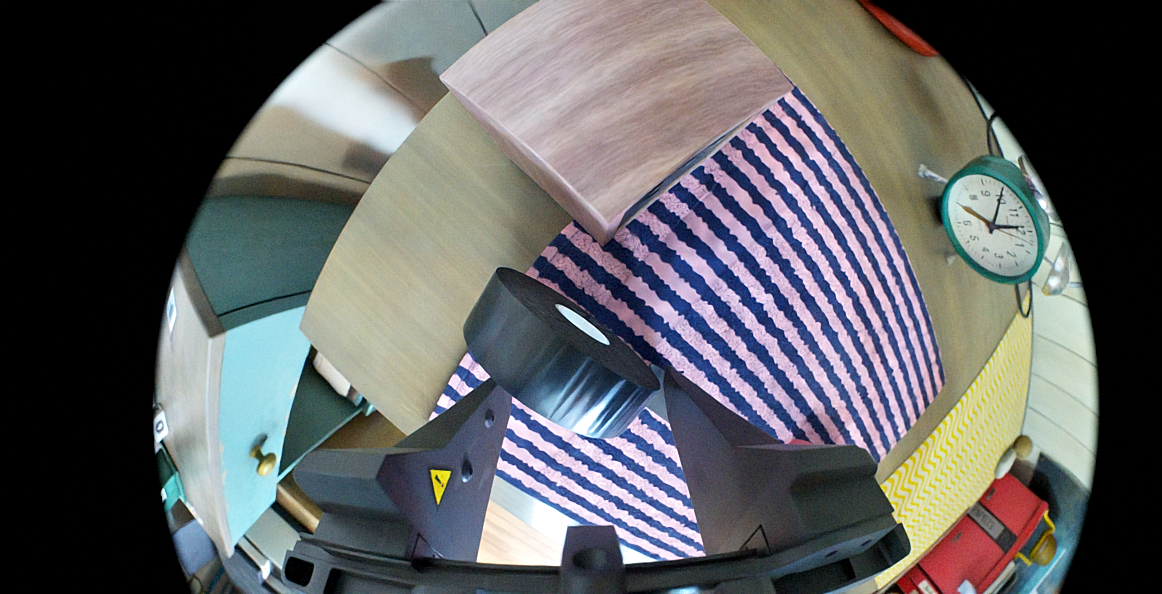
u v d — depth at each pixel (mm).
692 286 164
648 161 69
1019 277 92
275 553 287
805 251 158
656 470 215
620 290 161
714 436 88
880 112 114
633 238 149
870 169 136
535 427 191
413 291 150
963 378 222
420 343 164
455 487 77
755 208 146
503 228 143
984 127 92
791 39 93
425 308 155
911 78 91
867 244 156
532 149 64
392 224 131
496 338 90
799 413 208
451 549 73
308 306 139
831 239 155
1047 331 196
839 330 182
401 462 53
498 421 106
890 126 118
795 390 199
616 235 148
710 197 142
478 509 92
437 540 66
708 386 191
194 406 91
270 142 110
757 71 55
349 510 51
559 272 153
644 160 68
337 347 155
